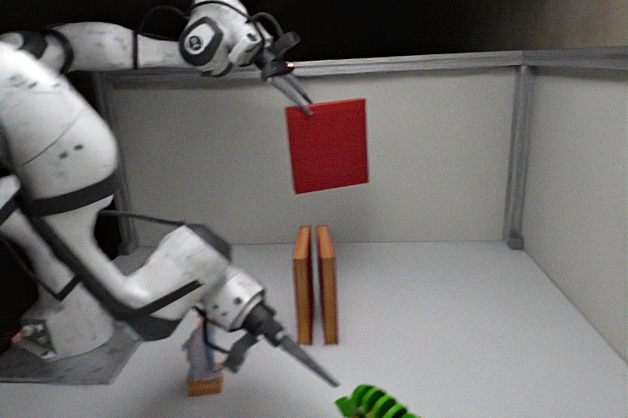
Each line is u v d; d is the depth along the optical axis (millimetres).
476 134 1440
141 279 648
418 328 1059
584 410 793
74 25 1070
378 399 740
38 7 6845
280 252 1518
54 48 1056
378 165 1489
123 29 1092
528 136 1393
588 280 1054
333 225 1560
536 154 1341
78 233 561
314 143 1107
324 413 818
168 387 904
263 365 955
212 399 865
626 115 891
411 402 834
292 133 1086
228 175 1533
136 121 1500
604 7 1074
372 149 1475
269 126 1475
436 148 1461
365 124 1123
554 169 1223
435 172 1483
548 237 1270
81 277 633
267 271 1383
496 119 1423
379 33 6740
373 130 1457
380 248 1512
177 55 1168
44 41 1031
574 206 1116
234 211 1569
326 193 1528
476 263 1374
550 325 1047
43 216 540
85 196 543
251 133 1486
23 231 902
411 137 1456
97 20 6864
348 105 1097
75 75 7114
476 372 905
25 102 482
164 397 876
